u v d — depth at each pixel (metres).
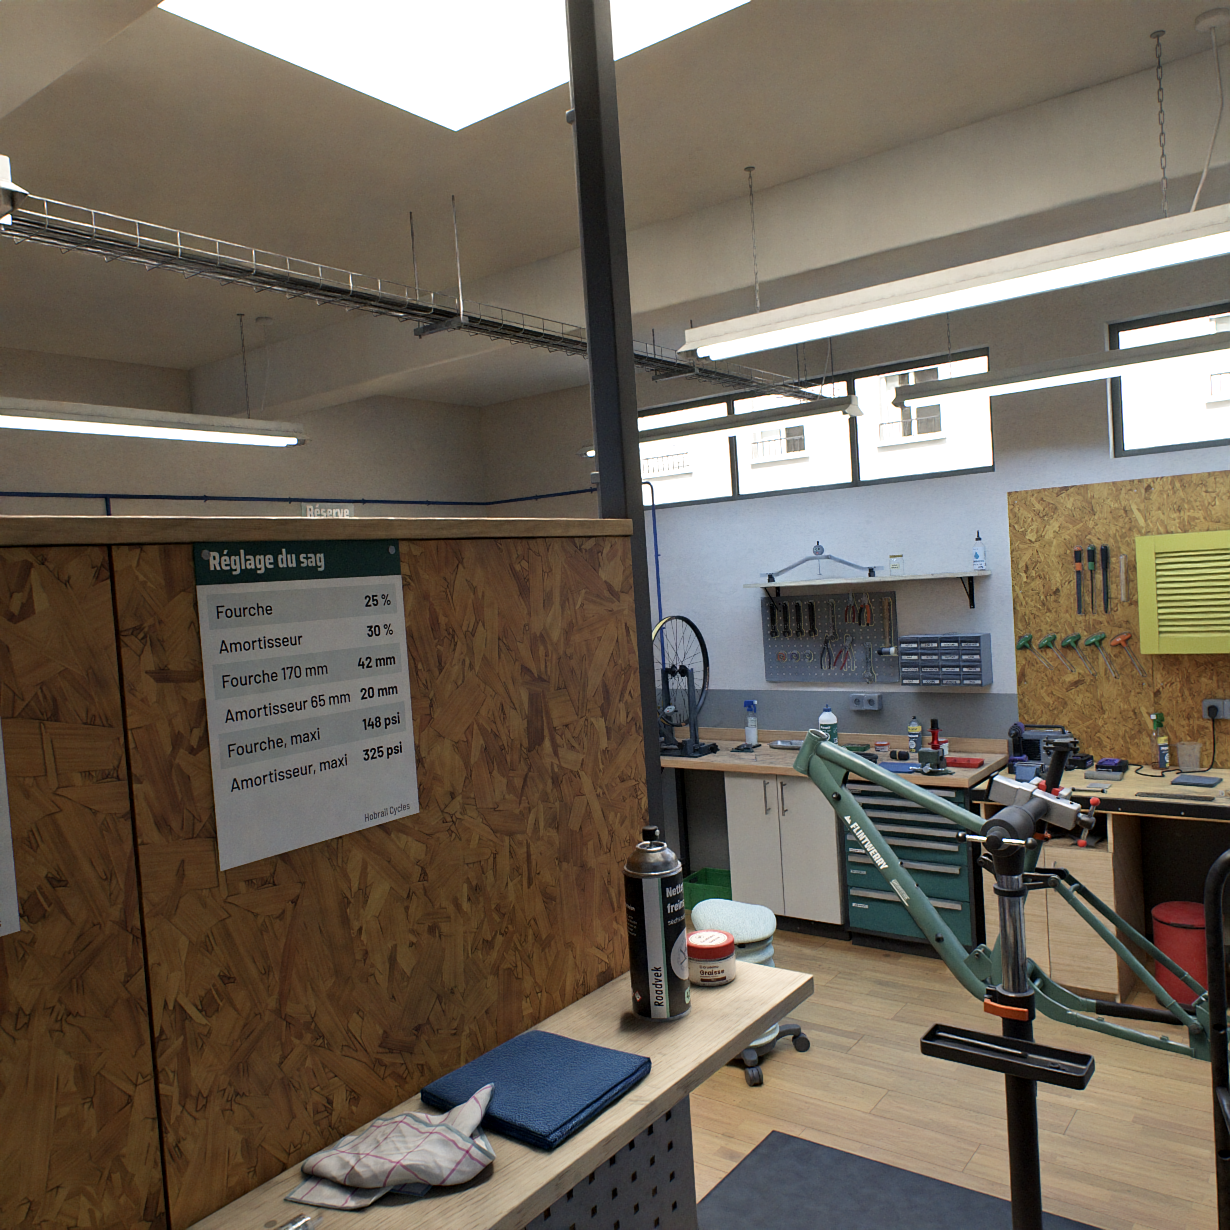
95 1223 0.738
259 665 0.855
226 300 4.044
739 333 3.055
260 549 0.859
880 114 2.748
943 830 4.588
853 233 3.073
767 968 1.222
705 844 6.031
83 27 1.586
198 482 5.231
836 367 5.331
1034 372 4.170
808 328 2.935
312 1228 0.778
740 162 3.010
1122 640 4.598
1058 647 4.781
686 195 3.246
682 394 5.899
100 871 0.748
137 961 0.767
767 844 5.158
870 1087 3.612
